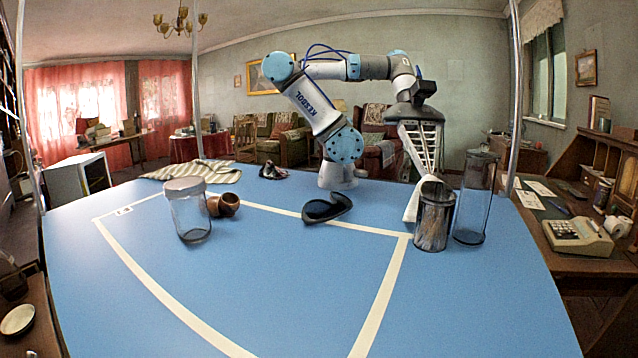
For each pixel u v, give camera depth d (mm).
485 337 203
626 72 506
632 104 499
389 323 259
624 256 288
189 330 238
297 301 307
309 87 557
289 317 278
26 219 624
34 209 738
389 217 541
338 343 236
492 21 2583
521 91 495
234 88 5129
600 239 331
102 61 3489
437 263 364
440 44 3092
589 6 667
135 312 244
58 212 502
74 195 1264
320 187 746
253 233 489
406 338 232
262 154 4064
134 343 194
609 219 355
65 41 2079
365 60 525
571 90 1125
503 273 305
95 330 189
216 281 339
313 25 3927
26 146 407
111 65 3652
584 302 417
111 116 3920
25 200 814
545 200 716
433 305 276
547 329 174
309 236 477
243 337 241
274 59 512
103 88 3636
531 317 204
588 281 324
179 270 354
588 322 357
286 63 515
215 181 809
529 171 1656
